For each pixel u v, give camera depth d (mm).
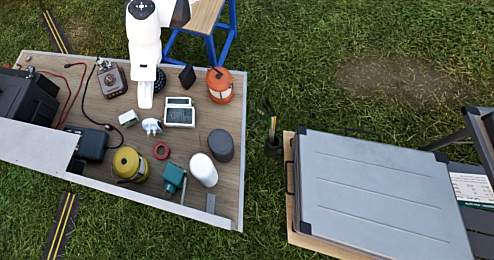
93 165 991
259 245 1268
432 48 1552
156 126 937
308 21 1854
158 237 1399
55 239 1514
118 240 1437
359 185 821
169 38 2102
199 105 1010
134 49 706
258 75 1741
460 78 1433
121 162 822
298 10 1920
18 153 744
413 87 1467
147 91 713
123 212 1504
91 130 1019
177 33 1970
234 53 1877
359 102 1498
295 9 1932
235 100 984
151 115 1039
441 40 1563
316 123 1497
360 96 1514
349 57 1650
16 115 952
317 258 1194
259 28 1911
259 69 1761
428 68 1499
